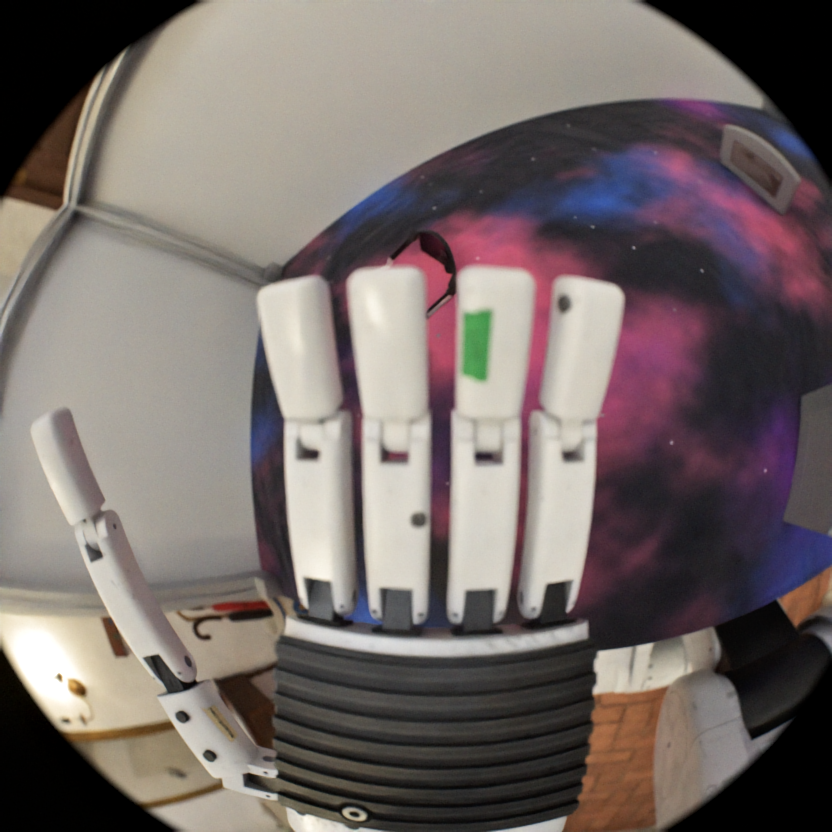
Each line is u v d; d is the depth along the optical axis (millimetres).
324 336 51
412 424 60
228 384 486
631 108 145
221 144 211
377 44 115
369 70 162
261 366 525
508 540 56
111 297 248
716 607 102
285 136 249
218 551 385
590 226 208
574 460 60
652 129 137
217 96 118
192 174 238
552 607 54
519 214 255
